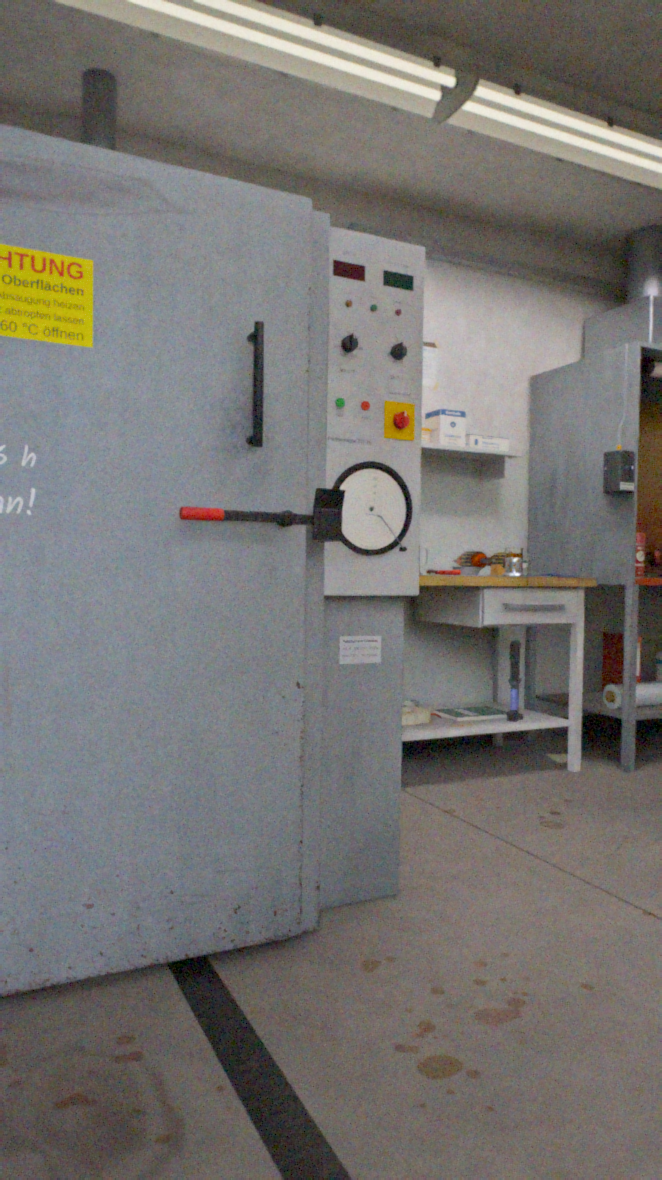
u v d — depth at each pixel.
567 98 2.801
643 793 3.127
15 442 1.504
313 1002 1.577
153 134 3.169
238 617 1.708
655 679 4.508
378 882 2.078
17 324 1.499
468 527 3.919
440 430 3.606
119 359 1.583
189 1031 1.472
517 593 3.287
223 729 1.700
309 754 1.870
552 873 2.277
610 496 3.539
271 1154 1.165
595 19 2.474
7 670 1.510
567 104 2.713
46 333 1.522
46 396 1.525
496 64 2.666
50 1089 1.303
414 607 3.690
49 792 1.550
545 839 2.567
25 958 1.540
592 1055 1.417
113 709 1.598
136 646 1.615
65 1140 1.187
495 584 3.187
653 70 2.719
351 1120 1.240
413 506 2.043
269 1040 1.448
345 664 2.017
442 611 3.480
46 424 1.527
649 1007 1.578
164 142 3.216
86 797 1.581
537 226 3.954
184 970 1.683
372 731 2.057
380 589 2.008
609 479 3.425
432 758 3.661
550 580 3.309
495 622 3.242
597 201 3.679
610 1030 1.496
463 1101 1.289
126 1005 1.556
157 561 1.628
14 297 1.495
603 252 4.245
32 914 1.543
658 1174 1.138
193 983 1.630
